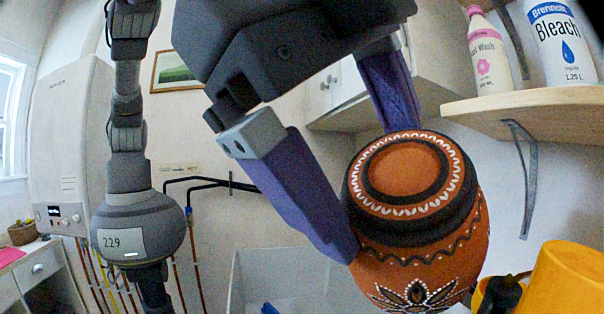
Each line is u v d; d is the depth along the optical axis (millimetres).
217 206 937
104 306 857
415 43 259
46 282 690
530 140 195
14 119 410
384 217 78
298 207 67
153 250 448
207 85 69
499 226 308
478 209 67
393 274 85
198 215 925
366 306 658
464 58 288
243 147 57
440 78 280
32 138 390
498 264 297
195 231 934
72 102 437
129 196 433
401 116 114
